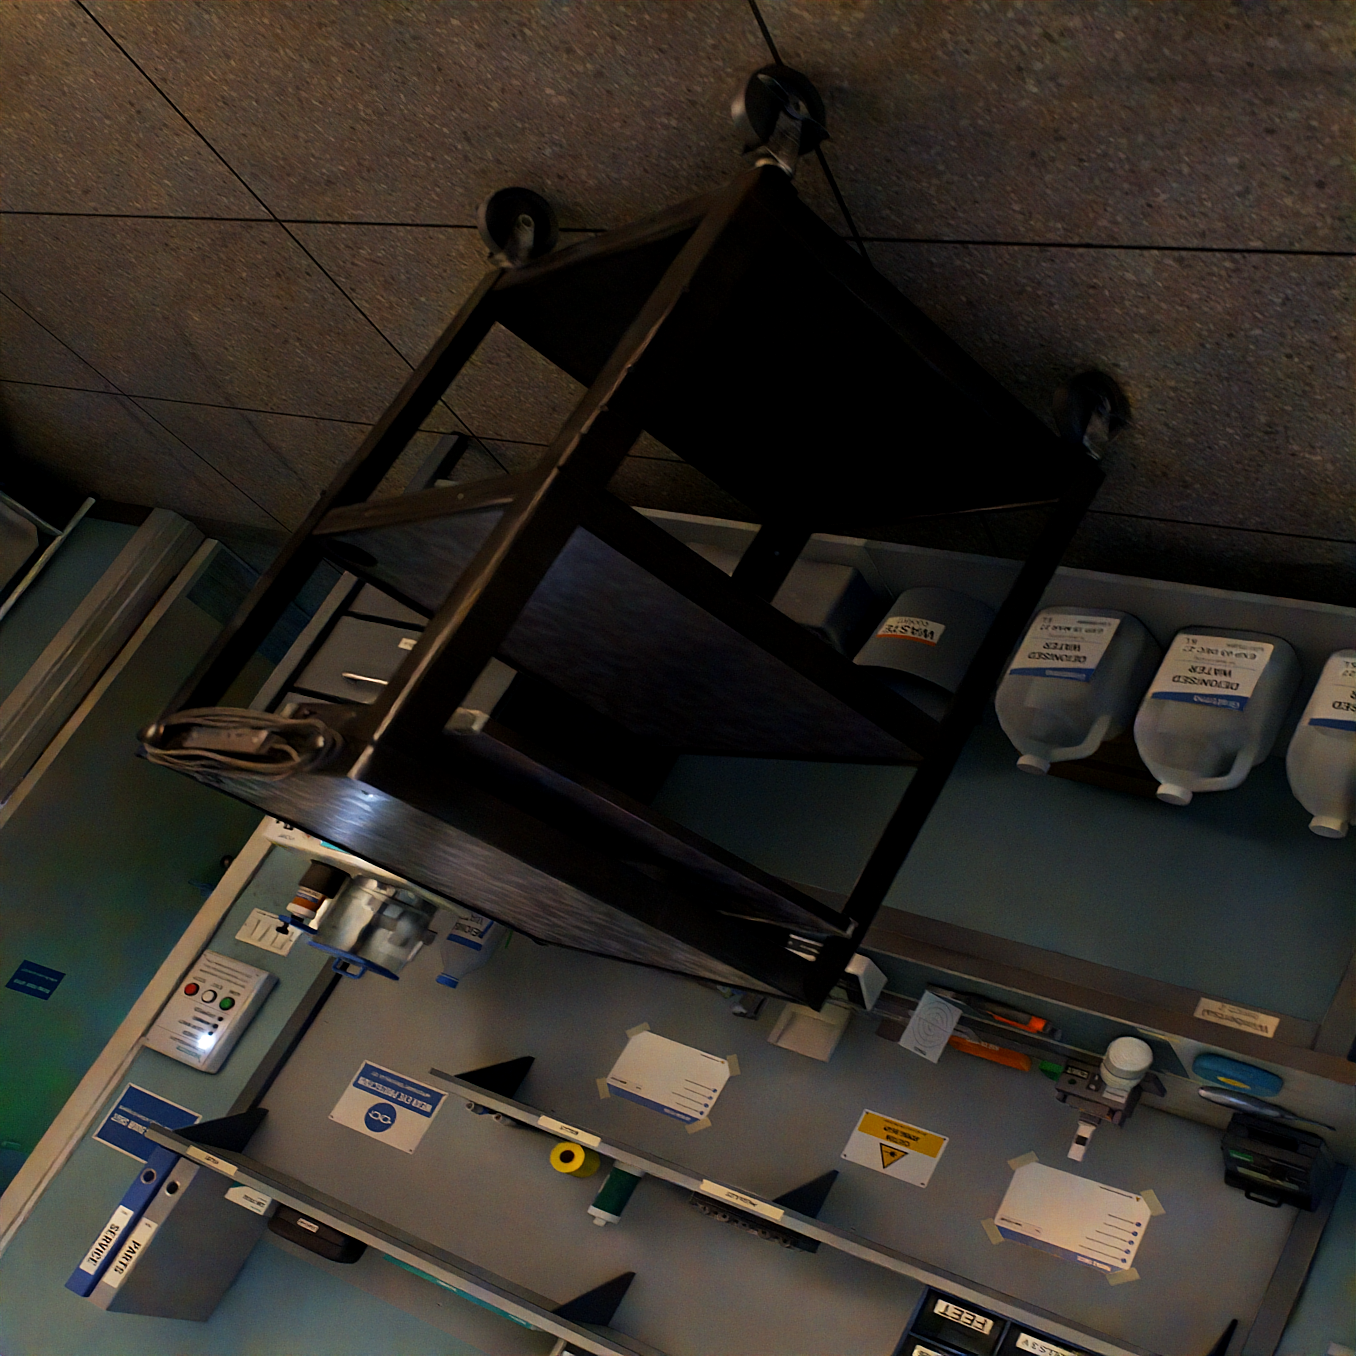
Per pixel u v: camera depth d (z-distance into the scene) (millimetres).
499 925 2924
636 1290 2624
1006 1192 2486
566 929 1980
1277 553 2296
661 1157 2733
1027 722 2368
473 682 1484
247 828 4901
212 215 2542
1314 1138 2141
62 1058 4557
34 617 4274
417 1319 2780
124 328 3150
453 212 2253
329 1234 2672
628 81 1830
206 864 4796
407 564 1920
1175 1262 2343
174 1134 2843
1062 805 2846
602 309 2005
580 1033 2923
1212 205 1663
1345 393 1881
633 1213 2698
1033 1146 2509
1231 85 1500
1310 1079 1814
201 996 3289
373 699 2738
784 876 2981
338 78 2044
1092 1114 2251
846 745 1956
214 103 2216
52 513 4503
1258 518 2224
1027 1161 2498
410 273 2477
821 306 1810
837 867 2949
